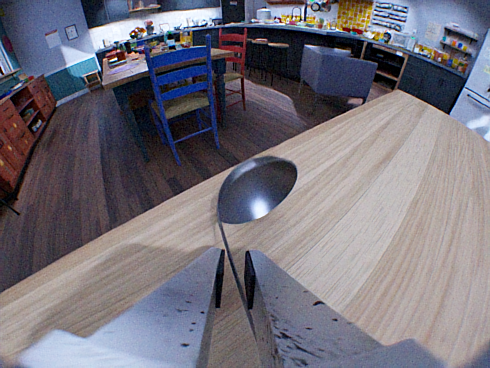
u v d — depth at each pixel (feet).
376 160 0.627
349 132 0.761
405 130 0.807
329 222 0.455
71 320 0.269
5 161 3.781
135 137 4.355
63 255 2.959
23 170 4.918
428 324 0.245
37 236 3.188
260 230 0.448
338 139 0.719
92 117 7.760
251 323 0.225
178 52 3.021
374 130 0.785
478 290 0.254
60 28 7.650
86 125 7.175
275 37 9.199
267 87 8.987
